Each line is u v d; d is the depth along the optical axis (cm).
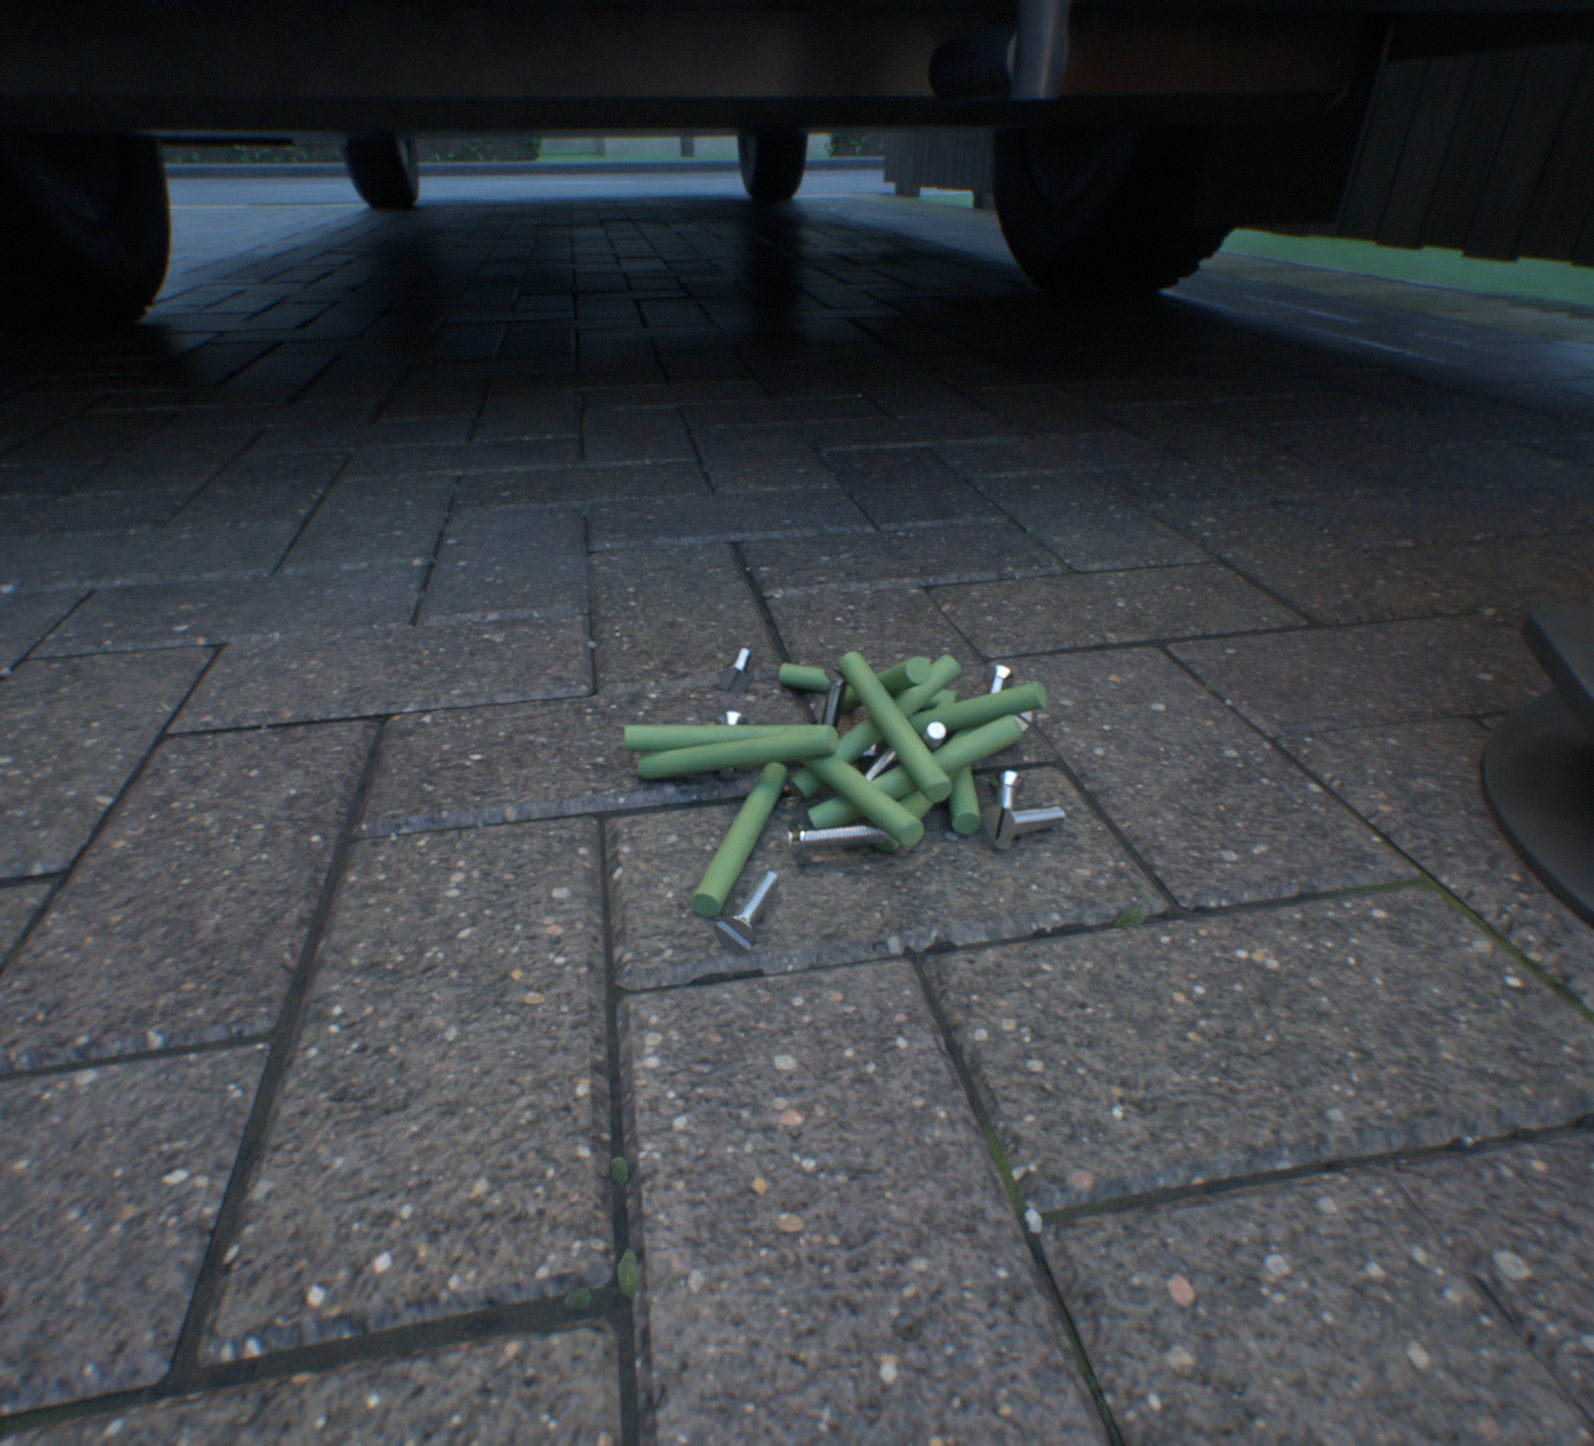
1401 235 175.6
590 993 31.2
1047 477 77.4
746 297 167.2
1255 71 79.3
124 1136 26.8
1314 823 38.6
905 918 34.1
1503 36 103.1
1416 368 111.8
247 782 41.6
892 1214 24.6
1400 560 62.1
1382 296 160.3
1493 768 40.4
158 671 50.3
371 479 79.3
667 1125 26.9
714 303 161.5
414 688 48.5
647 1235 24.2
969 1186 25.3
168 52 66.5
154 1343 22.2
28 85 66.2
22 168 118.1
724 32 71.4
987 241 251.7
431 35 68.5
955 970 32.0
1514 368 111.0
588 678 49.7
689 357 121.3
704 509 71.2
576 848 37.4
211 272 206.4
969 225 297.6
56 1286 23.3
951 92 62.8
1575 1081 28.0
